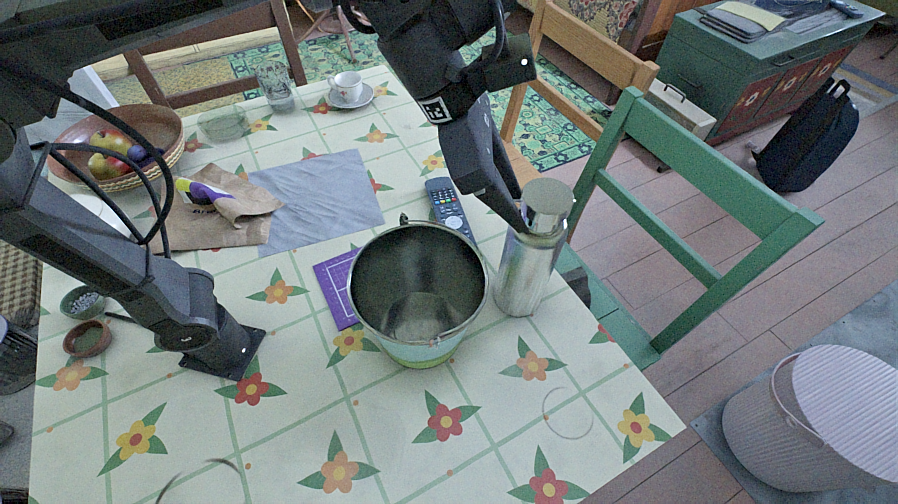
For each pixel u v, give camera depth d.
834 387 0.967
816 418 0.926
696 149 0.706
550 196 0.452
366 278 0.533
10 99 0.233
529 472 0.494
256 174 0.800
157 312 0.418
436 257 0.571
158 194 0.768
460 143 0.353
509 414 0.534
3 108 0.235
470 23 0.312
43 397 0.544
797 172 1.691
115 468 0.494
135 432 0.519
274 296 0.638
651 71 0.837
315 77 2.357
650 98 1.916
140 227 0.719
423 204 0.756
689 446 1.203
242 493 0.479
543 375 0.565
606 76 0.943
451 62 0.332
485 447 0.510
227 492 0.480
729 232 1.689
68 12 0.229
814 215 0.598
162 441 0.513
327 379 0.560
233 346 0.539
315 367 0.570
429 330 0.600
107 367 0.569
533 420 0.530
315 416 0.531
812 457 0.953
